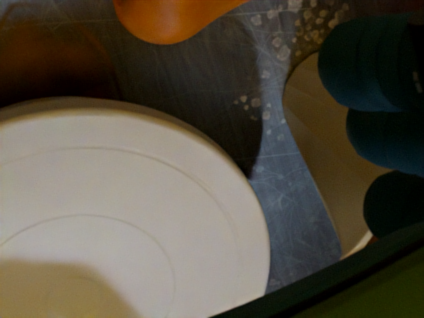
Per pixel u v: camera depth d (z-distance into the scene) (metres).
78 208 0.452
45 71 0.485
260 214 0.498
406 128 0.106
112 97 0.510
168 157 0.454
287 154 0.579
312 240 0.633
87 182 0.445
